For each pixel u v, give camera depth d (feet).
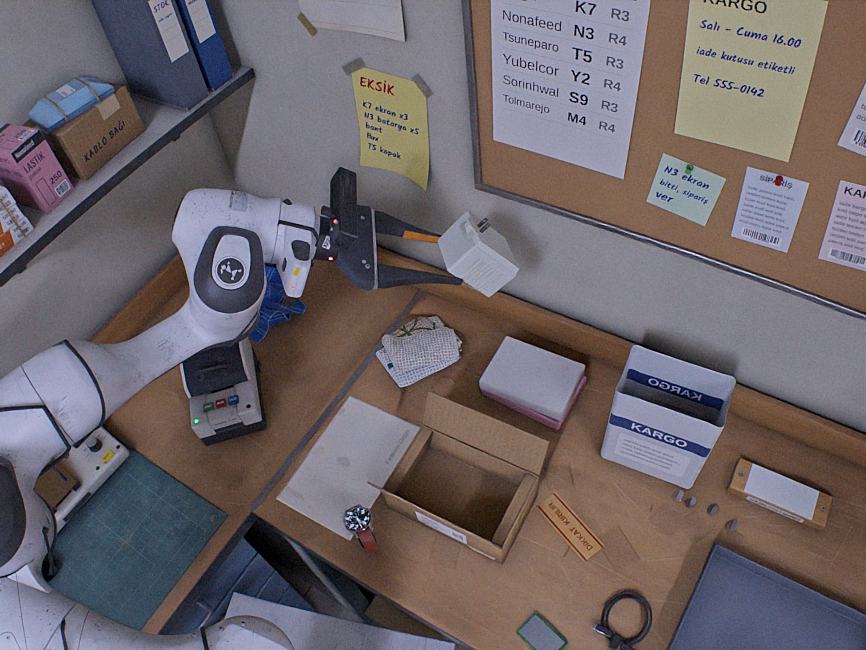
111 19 3.333
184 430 3.948
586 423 3.689
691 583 3.036
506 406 3.822
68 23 3.288
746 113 2.341
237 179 4.948
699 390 3.173
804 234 2.575
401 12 2.932
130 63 3.565
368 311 4.412
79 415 2.165
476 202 3.668
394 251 4.490
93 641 1.885
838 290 2.664
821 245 2.561
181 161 4.441
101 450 3.760
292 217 2.666
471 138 3.326
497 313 4.191
